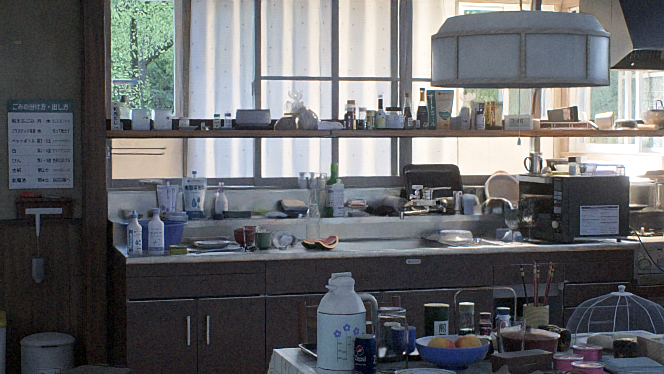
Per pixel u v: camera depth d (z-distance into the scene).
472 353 3.330
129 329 5.364
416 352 3.633
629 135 6.965
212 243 5.772
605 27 6.320
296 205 6.327
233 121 6.337
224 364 5.487
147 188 6.280
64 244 6.133
